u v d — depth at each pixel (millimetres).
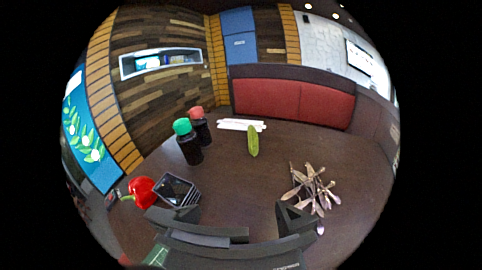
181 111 1950
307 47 1511
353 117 536
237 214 182
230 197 220
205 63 2231
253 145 318
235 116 594
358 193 101
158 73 1278
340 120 649
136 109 1108
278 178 244
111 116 703
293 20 1047
